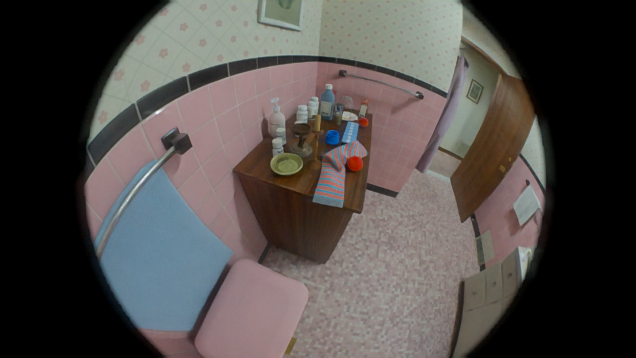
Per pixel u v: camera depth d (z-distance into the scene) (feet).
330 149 1.995
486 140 3.492
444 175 6.627
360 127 2.658
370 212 4.832
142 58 0.273
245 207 2.280
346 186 1.618
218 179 1.557
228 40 0.905
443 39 1.510
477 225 4.010
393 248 3.946
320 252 2.688
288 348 0.979
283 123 2.018
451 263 3.358
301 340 2.181
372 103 3.454
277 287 1.450
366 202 5.111
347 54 2.793
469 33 1.432
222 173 1.600
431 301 2.618
